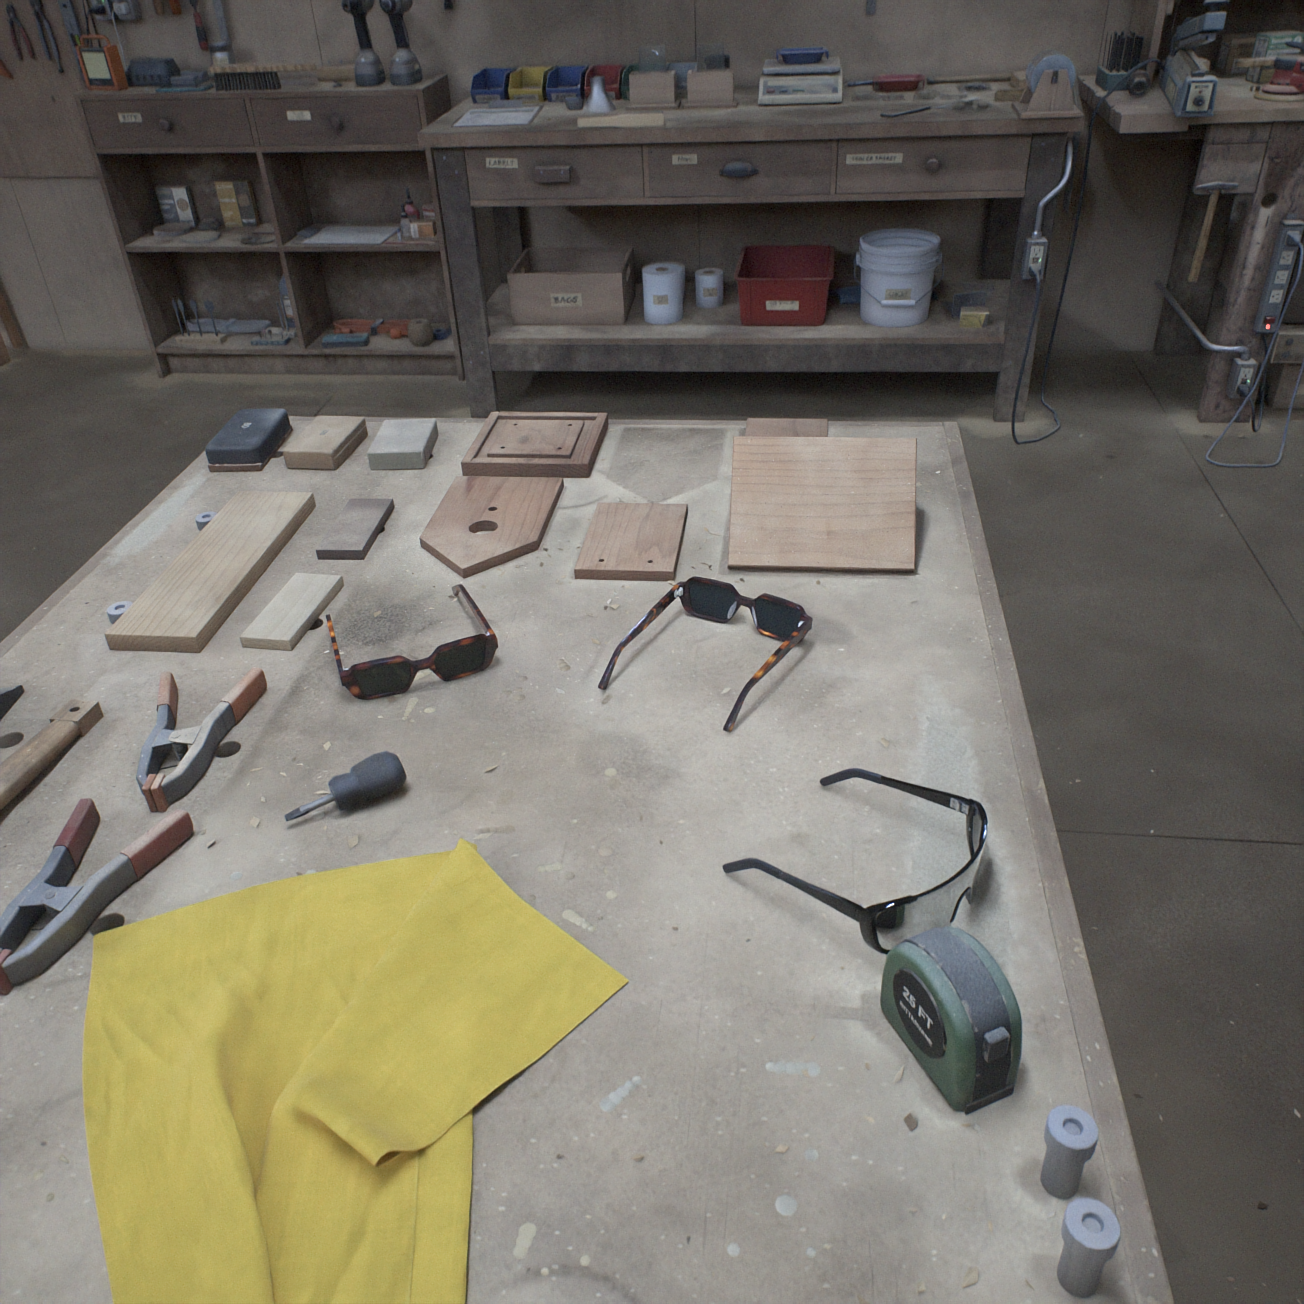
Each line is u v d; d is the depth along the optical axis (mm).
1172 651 2509
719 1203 618
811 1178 628
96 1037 724
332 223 4080
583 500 1315
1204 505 3053
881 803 873
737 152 3215
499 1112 669
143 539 1278
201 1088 667
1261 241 3186
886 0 3512
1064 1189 607
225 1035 700
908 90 3472
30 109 3987
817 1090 672
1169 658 2487
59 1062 712
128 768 947
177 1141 658
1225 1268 1428
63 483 3464
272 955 772
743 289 3516
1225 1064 1662
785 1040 701
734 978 741
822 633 1069
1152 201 3733
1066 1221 553
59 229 4223
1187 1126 1584
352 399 3940
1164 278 3858
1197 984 1778
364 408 3868
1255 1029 1708
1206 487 3136
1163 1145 1562
